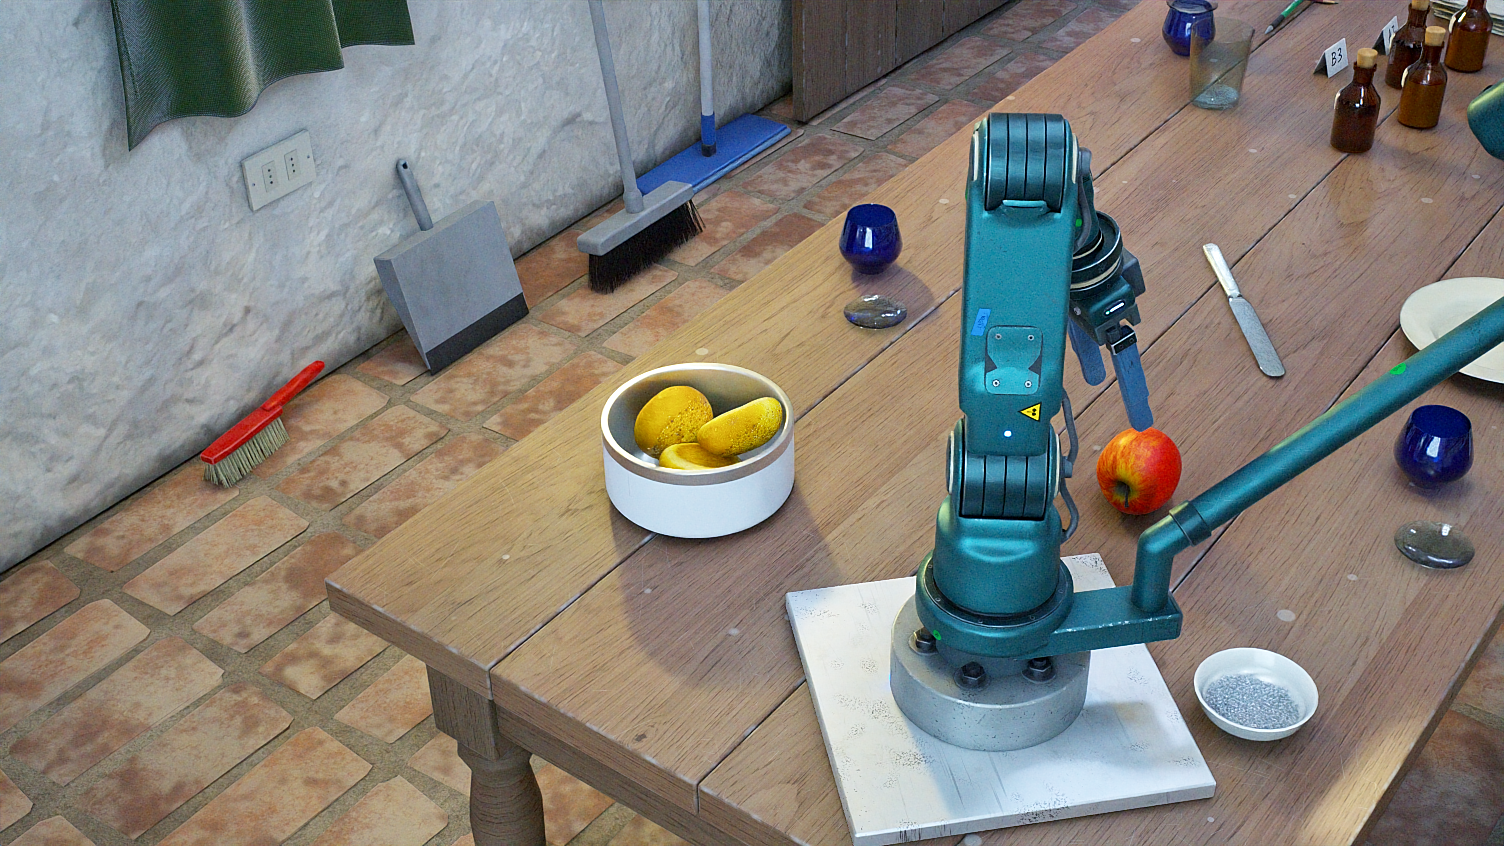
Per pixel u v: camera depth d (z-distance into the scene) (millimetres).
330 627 2641
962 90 4021
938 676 1347
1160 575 1315
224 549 2789
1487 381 1746
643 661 1458
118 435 2845
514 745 1639
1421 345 1762
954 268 1933
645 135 3666
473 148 3274
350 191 3067
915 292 1896
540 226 3498
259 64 2758
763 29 3871
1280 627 1474
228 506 2879
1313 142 2146
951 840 1302
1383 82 2271
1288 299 1870
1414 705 1400
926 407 1731
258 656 2599
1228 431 1689
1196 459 1656
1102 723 1368
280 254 2988
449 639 1483
